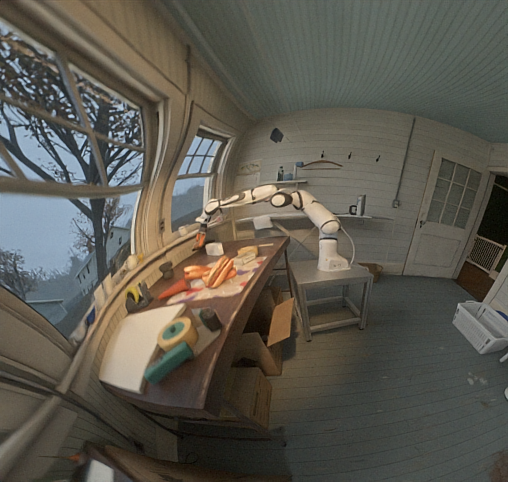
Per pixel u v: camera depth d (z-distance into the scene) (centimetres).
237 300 50.9
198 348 34.0
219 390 31.9
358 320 143.7
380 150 121.7
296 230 183.5
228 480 38.6
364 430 90.9
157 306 42.9
